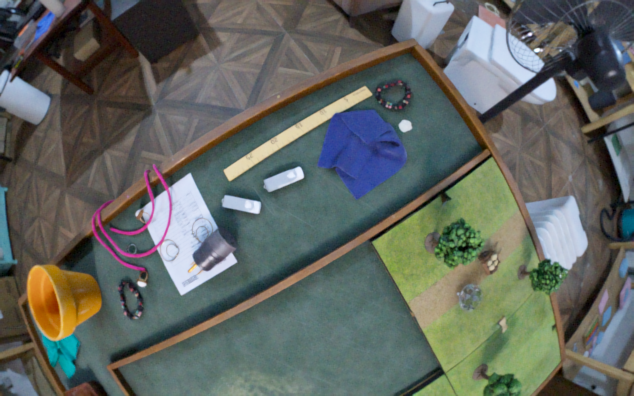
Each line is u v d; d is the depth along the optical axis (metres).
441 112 0.406
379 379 0.344
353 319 0.359
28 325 0.308
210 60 1.248
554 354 0.322
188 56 1.255
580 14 0.170
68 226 1.107
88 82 1.247
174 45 1.194
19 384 0.588
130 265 0.359
